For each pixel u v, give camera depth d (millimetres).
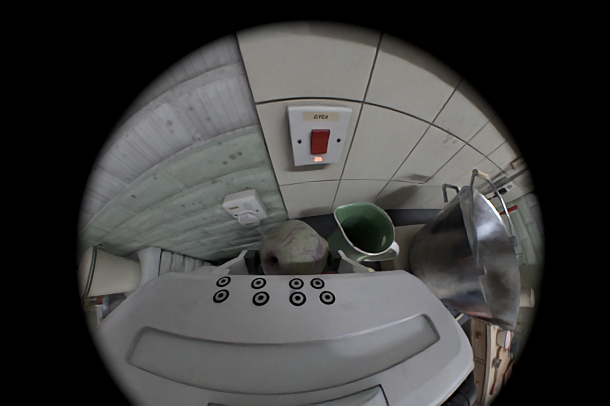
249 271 98
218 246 495
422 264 209
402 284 64
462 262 108
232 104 80
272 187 243
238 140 128
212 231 358
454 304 145
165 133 72
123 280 196
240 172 186
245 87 67
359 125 125
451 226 134
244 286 53
